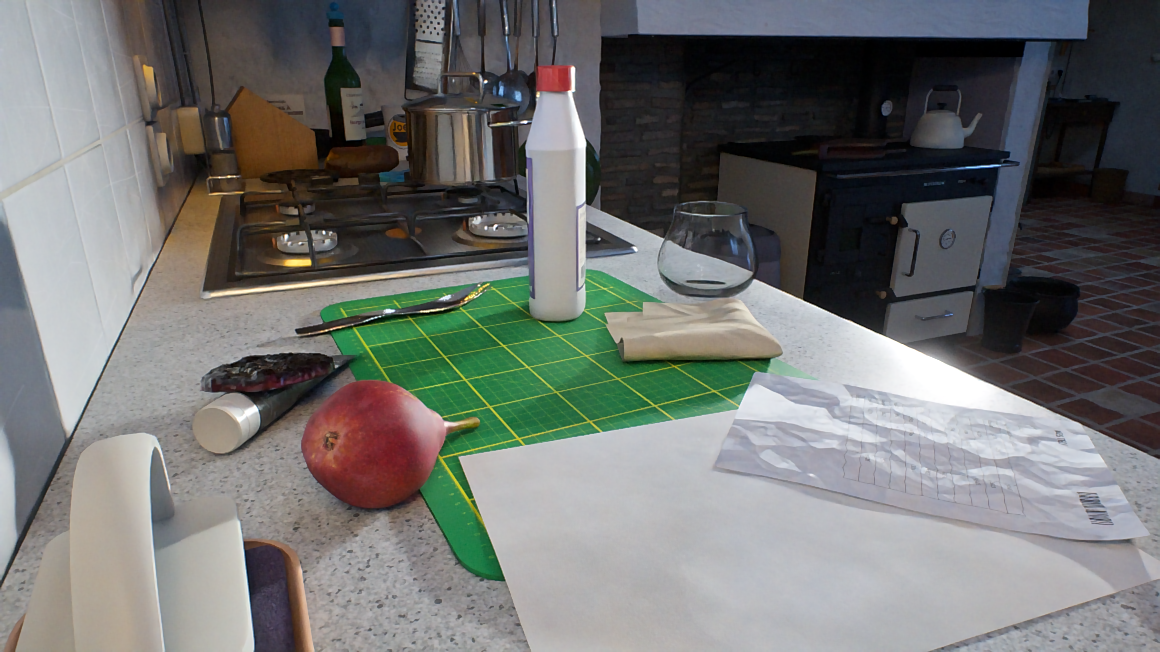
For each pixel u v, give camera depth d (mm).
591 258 877
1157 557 353
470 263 828
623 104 2468
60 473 425
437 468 424
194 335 636
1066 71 6239
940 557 352
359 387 380
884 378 550
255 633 290
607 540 359
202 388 466
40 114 499
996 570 344
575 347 599
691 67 2833
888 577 339
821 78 3067
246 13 1774
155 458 297
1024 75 2801
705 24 1987
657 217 2657
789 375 547
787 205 2588
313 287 766
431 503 390
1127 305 3542
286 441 460
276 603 305
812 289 2557
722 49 2850
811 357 588
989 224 2993
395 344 606
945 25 2298
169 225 1016
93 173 623
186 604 259
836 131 3189
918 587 333
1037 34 2451
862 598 326
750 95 2969
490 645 301
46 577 273
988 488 407
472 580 338
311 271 793
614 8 2025
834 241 2494
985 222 2740
